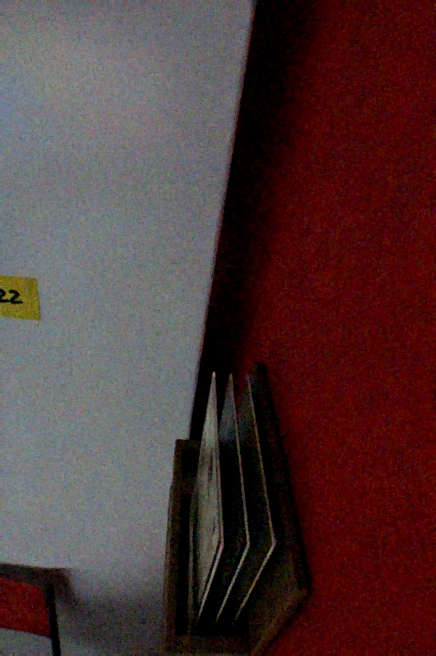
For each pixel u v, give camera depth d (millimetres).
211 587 299
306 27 293
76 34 255
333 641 154
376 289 157
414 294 129
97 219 338
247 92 649
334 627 155
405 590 113
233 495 251
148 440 502
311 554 191
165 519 613
